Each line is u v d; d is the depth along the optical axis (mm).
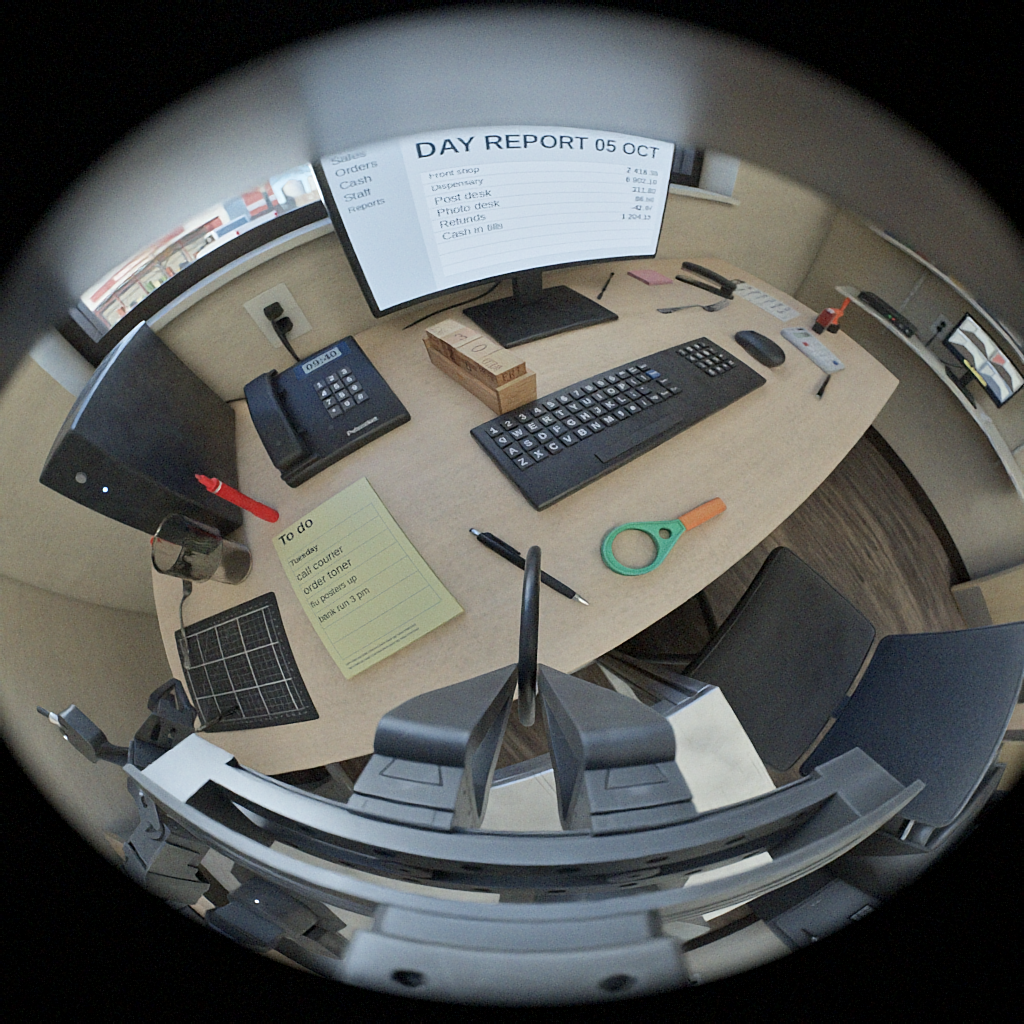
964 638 199
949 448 733
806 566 566
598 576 310
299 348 475
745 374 410
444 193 235
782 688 444
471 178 224
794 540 1032
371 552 321
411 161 174
